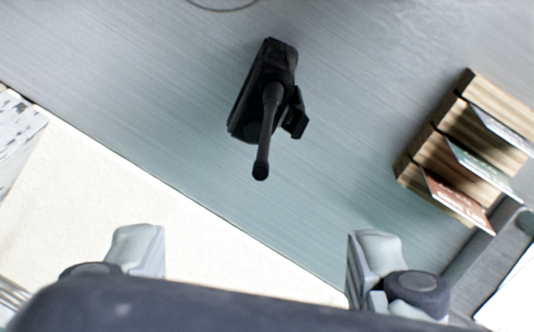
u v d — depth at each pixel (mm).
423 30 582
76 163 635
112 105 617
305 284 657
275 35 590
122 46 600
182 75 605
